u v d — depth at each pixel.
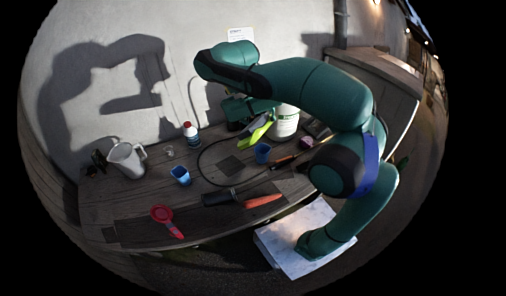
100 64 0.577
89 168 0.725
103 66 0.590
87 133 0.704
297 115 0.780
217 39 0.773
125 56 0.622
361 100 0.190
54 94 0.482
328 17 0.950
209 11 0.668
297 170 0.704
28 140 0.303
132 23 0.549
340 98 0.208
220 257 0.874
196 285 0.532
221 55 0.396
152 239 0.433
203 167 0.774
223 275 0.684
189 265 0.774
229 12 0.707
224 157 0.820
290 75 0.267
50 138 0.547
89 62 0.539
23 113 0.265
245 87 0.316
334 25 1.018
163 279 0.530
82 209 0.467
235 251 0.927
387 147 0.801
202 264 0.797
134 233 0.442
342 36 1.008
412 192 0.747
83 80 0.564
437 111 1.668
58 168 0.648
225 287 0.530
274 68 0.285
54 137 0.568
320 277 0.423
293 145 0.841
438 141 0.952
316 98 0.237
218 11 0.684
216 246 0.979
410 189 0.818
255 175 0.695
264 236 0.575
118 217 0.499
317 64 0.249
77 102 0.595
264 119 0.554
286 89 0.279
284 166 0.735
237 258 0.859
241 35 0.807
